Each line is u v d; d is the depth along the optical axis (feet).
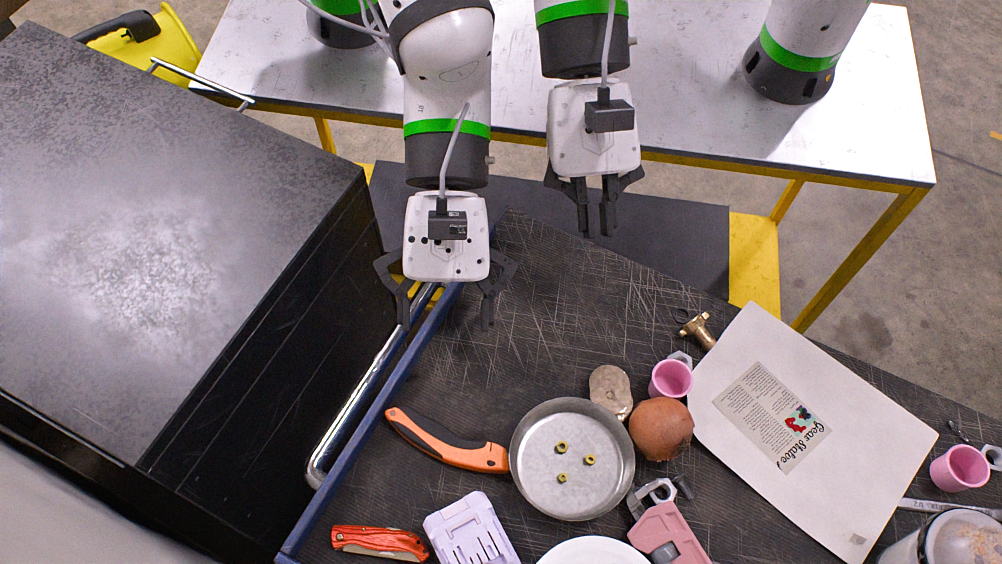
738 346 3.074
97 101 3.635
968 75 8.153
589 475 2.775
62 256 3.204
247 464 3.677
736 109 3.953
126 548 2.085
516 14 4.274
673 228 5.827
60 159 3.459
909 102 4.003
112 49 6.337
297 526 2.615
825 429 2.922
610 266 3.271
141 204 3.343
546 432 2.852
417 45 2.287
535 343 3.084
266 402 3.579
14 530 1.272
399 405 2.942
